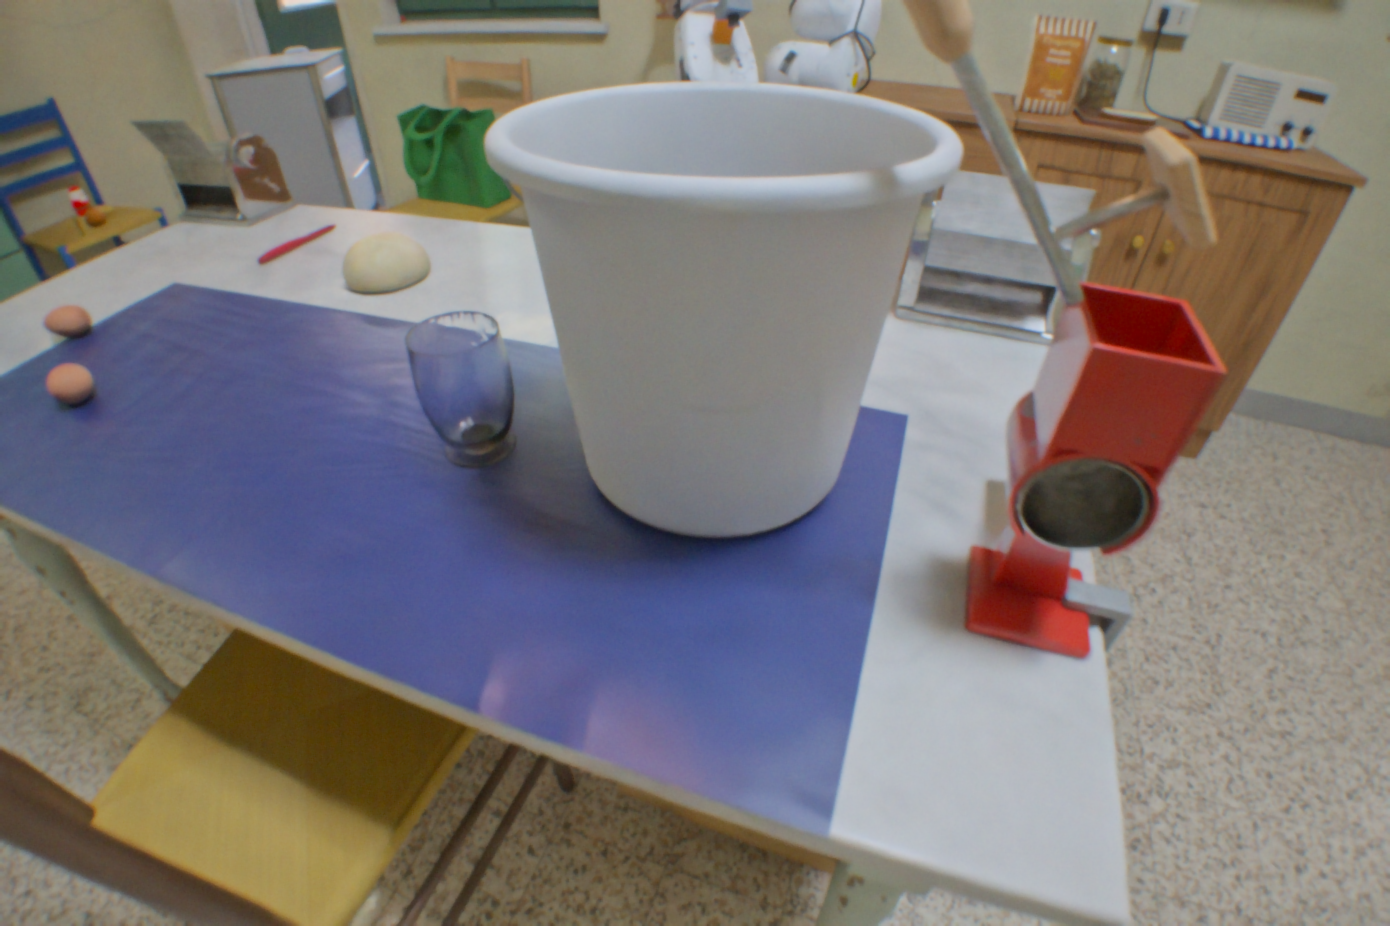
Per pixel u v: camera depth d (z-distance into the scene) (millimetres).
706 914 977
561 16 2089
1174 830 1054
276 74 2241
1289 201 1359
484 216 2068
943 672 416
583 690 405
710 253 329
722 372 383
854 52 1023
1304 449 1901
